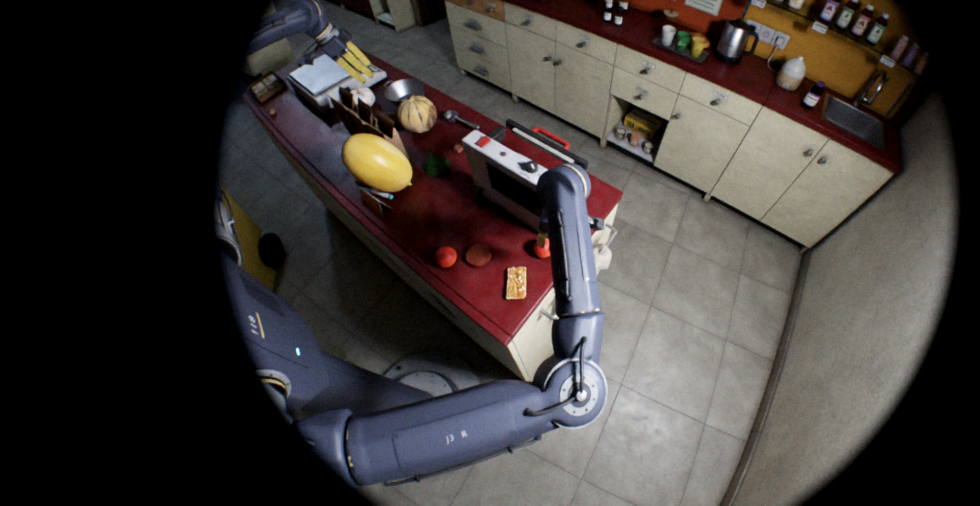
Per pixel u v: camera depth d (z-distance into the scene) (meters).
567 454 1.355
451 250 0.874
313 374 0.518
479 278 0.878
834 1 1.315
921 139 1.310
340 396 0.680
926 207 1.082
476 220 0.987
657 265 1.969
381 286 1.734
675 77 1.798
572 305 0.517
